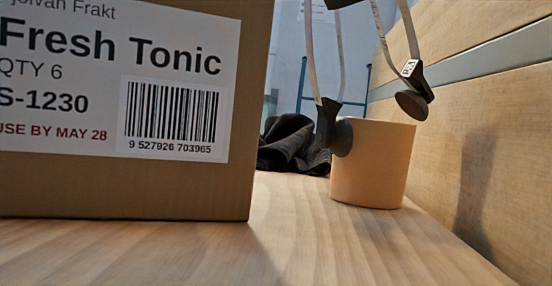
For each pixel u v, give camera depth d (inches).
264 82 12.63
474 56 16.86
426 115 18.05
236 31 12.16
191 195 12.24
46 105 10.77
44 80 10.69
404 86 28.29
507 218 12.70
